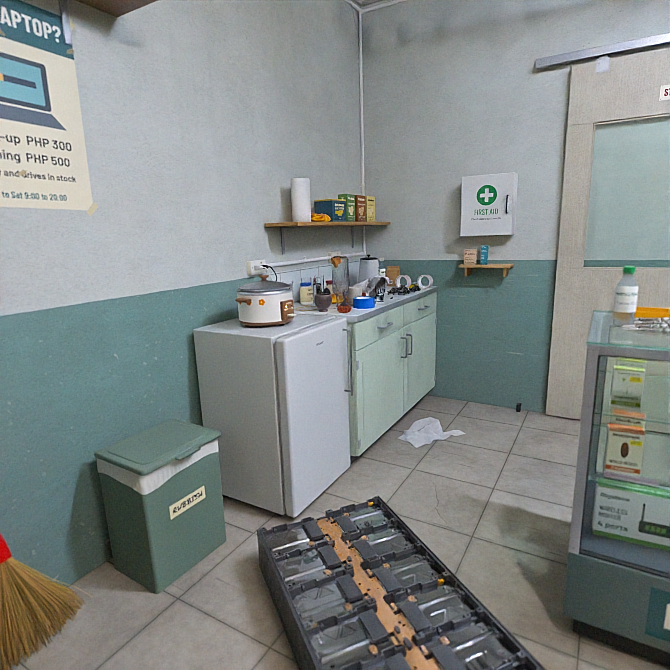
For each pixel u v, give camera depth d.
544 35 2.610
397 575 1.476
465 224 2.924
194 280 2.052
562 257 2.755
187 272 2.014
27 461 1.508
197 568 1.733
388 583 1.428
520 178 2.824
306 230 2.771
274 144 2.446
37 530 1.555
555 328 2.857
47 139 1.475
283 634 1.435
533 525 1.913
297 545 1.635
